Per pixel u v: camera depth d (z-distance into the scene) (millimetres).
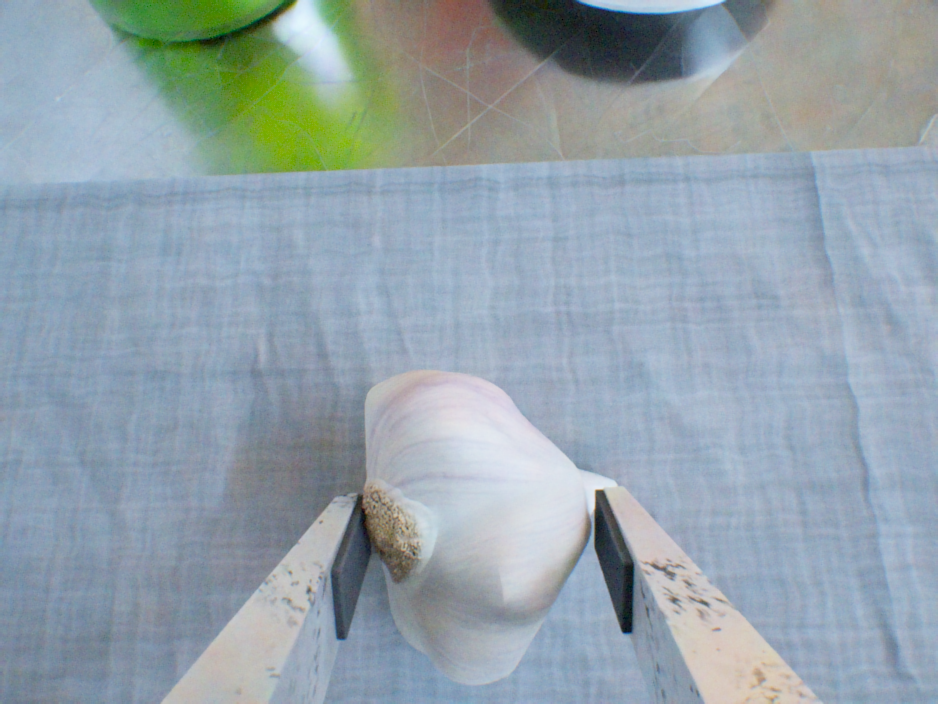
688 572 118
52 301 210
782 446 186
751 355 194
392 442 143
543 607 132
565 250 206
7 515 192
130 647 180
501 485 139
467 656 134
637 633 125
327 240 211
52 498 192
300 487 190
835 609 174
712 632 101
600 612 176
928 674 169
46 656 180
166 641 180
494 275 205
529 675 173
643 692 171
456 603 134
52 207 219
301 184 217
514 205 211
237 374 200
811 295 198
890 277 199
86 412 199
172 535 188
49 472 195
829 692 169
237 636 104
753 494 183
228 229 214
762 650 96
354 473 190
